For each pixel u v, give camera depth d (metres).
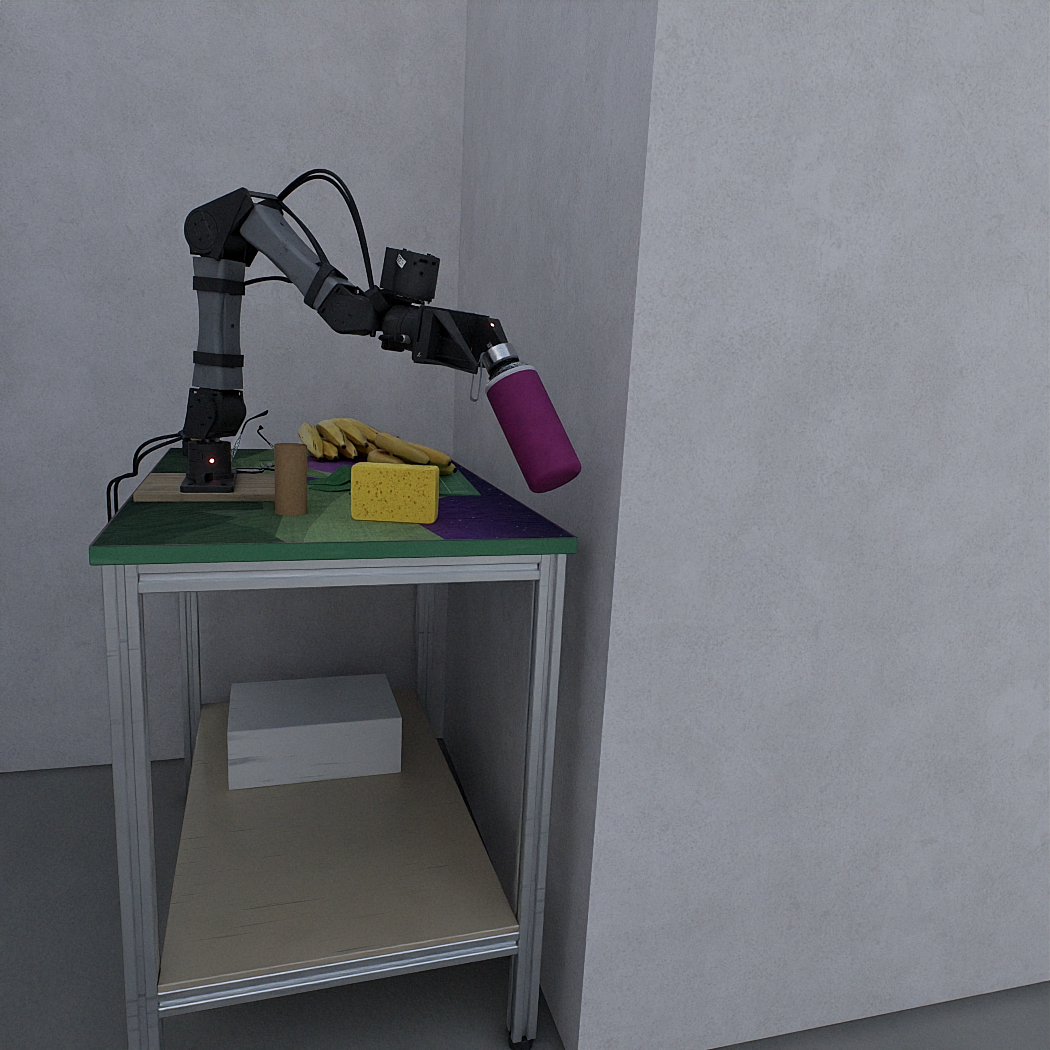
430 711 2.084
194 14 1.807
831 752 1.263
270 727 1.580
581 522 1.219
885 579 1.221
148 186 1.853
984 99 1.097
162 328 1.922
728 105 1.004
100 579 2.003
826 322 1.103
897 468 1.185
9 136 1.763
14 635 1.977
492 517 1.234
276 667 2.167
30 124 1.769
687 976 1.281
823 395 1.126
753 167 1.029
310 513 1.193
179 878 1.313
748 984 1.319
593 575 1.173
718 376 1.077
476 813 1.924
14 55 1.735
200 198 1.886
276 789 1.589
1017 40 1.091
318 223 1.965
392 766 1.669
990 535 1.257
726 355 1.074
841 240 1.084
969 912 1.422
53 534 1.953
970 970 1.454
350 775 1.645
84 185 1.819
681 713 1.174
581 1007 1.237
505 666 1.655
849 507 1.177
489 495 1.423
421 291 1.130
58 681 2.027
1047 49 1.106
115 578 0.971
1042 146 1.136
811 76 1.025
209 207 1.190
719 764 1.211
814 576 1.186
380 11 1.905
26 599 1.967
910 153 1.084
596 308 1.153
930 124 1.083
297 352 2.015
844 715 1.255
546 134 1.368
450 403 2.143
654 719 1.163
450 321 1.053
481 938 1.233
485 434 1.807
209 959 1.145
